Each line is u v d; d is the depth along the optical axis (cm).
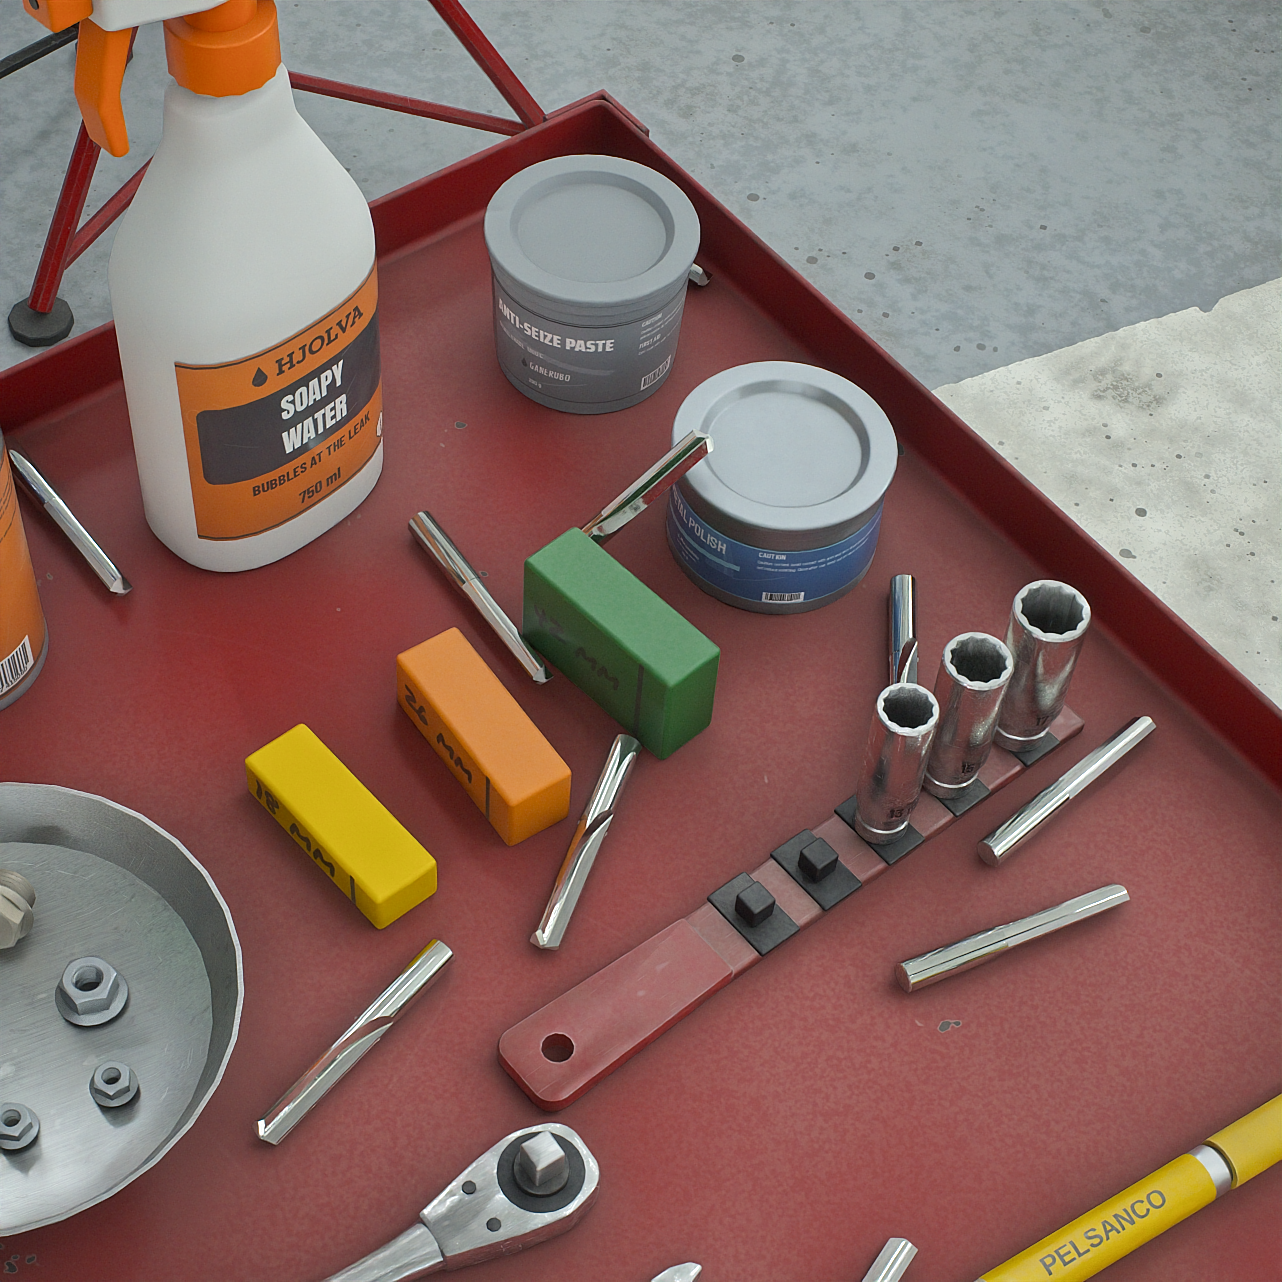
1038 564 85.6
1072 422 208.9
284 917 75.2
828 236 221.5
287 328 75.6
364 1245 68.7
